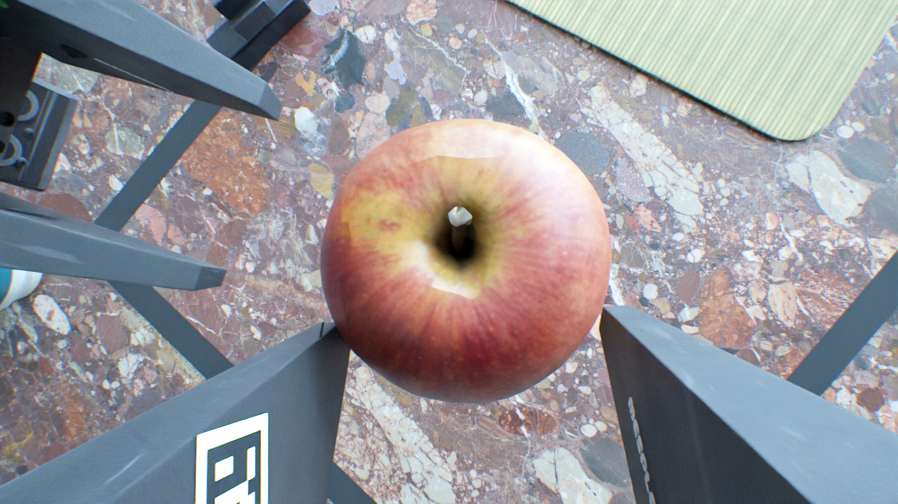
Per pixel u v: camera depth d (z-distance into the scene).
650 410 0.093
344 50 0.373
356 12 0.374
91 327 0.384
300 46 0.378
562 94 0.350
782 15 0.332
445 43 0.364
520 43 0.357
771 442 0.056
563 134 0.348
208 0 0.391
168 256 0.121
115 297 0.383
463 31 0.363
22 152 0.200
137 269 0.118
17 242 0.107
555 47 0.353
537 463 0.335
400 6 0.370
